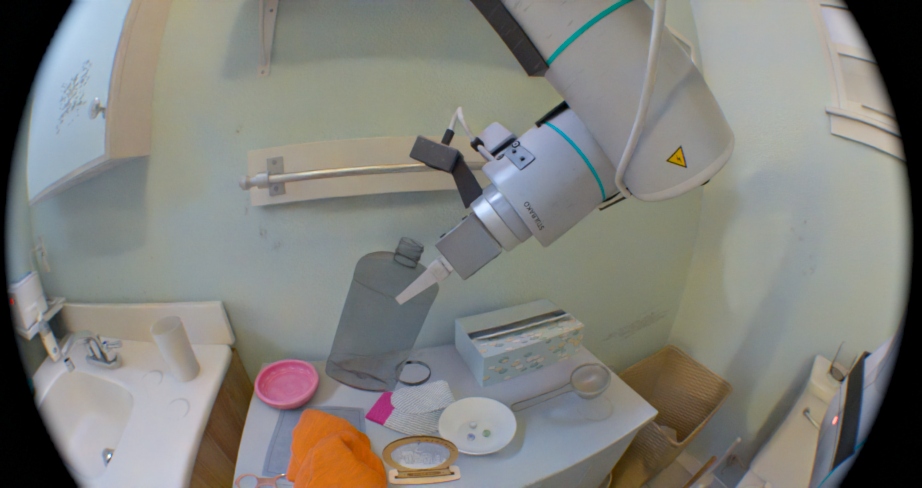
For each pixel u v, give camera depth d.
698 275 0.837
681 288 0.890
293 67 0.369
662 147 0.137
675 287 0.868
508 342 0.484
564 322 0.536
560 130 0.227
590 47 0.128
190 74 0.296
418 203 0.504
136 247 0.328
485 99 0.486
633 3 0.108
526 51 0.157
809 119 0.310
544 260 0.622
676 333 0.929
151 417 0.195
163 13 0.201
